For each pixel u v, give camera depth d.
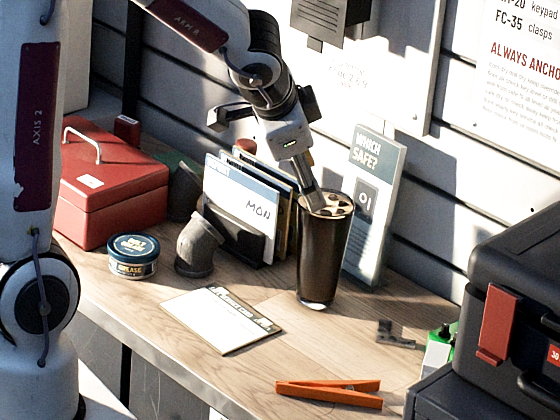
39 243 1.570
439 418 1.547
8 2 1.473
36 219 1.555
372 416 1.770
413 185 2.089
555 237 1.585
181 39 2.415
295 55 2.191
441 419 1.545
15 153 1.521
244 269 2.092
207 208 2.146
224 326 1.929
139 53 2.474
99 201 2.074
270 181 2.095
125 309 1.951
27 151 1.523
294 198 2.105
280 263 2.120
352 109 2.151
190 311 1.957
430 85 2.005
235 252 2.118
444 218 2.056
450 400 1.560
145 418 1.950
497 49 1.918
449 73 1.996
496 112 1.940
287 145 1.757
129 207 2.129
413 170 2.083
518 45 1.890
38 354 1.612
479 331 1.559
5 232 1.555
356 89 2.109
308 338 1.930
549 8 1.840
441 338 1.895
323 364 1.872
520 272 1.509
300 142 1.760
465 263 2.042
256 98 1.703
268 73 1.660
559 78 1.850
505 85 1.919
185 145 2.462
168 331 1.909
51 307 1.590
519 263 1.520
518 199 1.948
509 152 1.957
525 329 1.510
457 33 1.972
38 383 1.609
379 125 2.116
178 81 2.442
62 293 1.592
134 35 2.451
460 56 1.989
